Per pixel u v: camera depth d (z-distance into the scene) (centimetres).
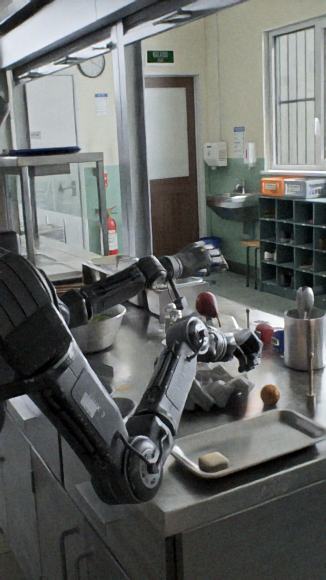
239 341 125.9
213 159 702.7
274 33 620.1
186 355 113.7
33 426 169.9
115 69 261.8
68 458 144.5
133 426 102.2
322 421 125.9
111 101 674.7
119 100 262.1
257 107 646.5
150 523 106.4
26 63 371.7
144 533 109.3
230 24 669.7
